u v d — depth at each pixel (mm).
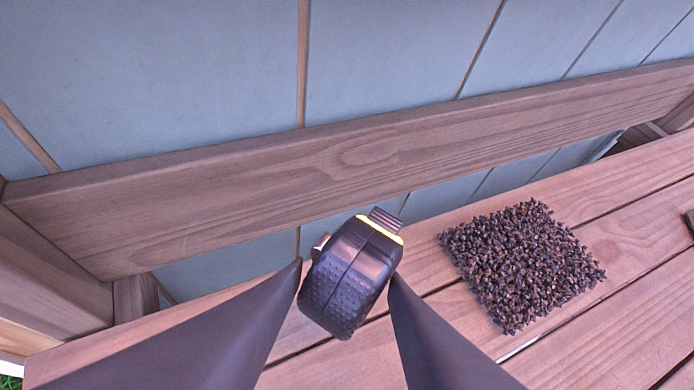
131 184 230
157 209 260
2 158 218
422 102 364
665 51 530
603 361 339
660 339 365
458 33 305
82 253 263
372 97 324
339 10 238
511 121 402
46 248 235
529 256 396
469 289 366
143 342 70
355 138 297
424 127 331
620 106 523
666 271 426
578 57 434
